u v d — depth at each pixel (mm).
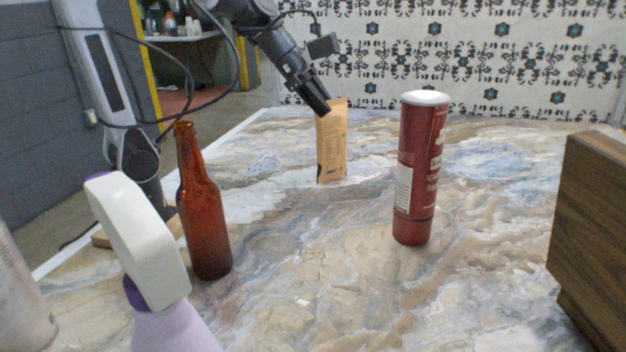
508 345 423
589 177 342
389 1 1076
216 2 582
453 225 638
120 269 562
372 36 1135
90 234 652
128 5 2790
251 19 631
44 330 435
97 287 529
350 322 462
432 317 464
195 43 5037
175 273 213
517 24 1006
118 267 567
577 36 977
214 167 876
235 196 751
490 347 422
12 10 1997
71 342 444
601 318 358
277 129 1094
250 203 725
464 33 1057
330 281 527
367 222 654
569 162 367
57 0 463
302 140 1010
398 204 571
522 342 426
